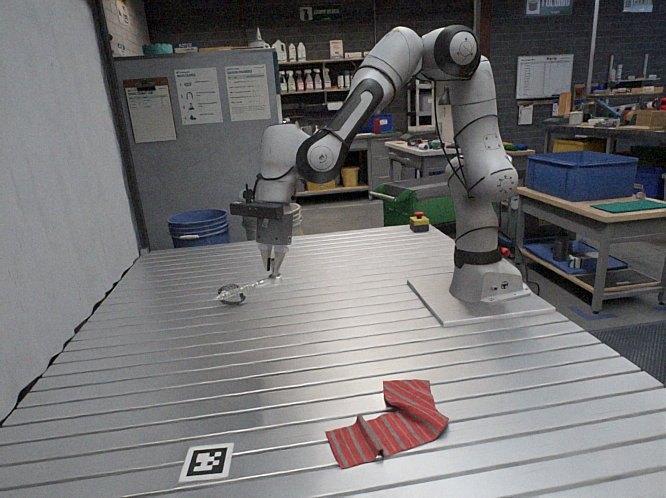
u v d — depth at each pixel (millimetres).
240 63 2356
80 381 1011
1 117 1009
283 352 1077
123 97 2331
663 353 2179
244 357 1067
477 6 3583
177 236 2172
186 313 1325
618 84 6928
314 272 1583
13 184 1018
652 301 2825
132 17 5180
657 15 6674
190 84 2352
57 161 1272
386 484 684
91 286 1423
